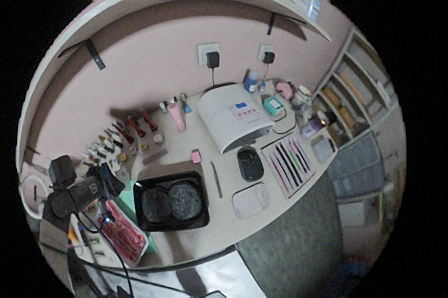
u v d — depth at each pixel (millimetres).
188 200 307
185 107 442
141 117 439
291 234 851
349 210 604
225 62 367
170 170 352
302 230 849
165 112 428
